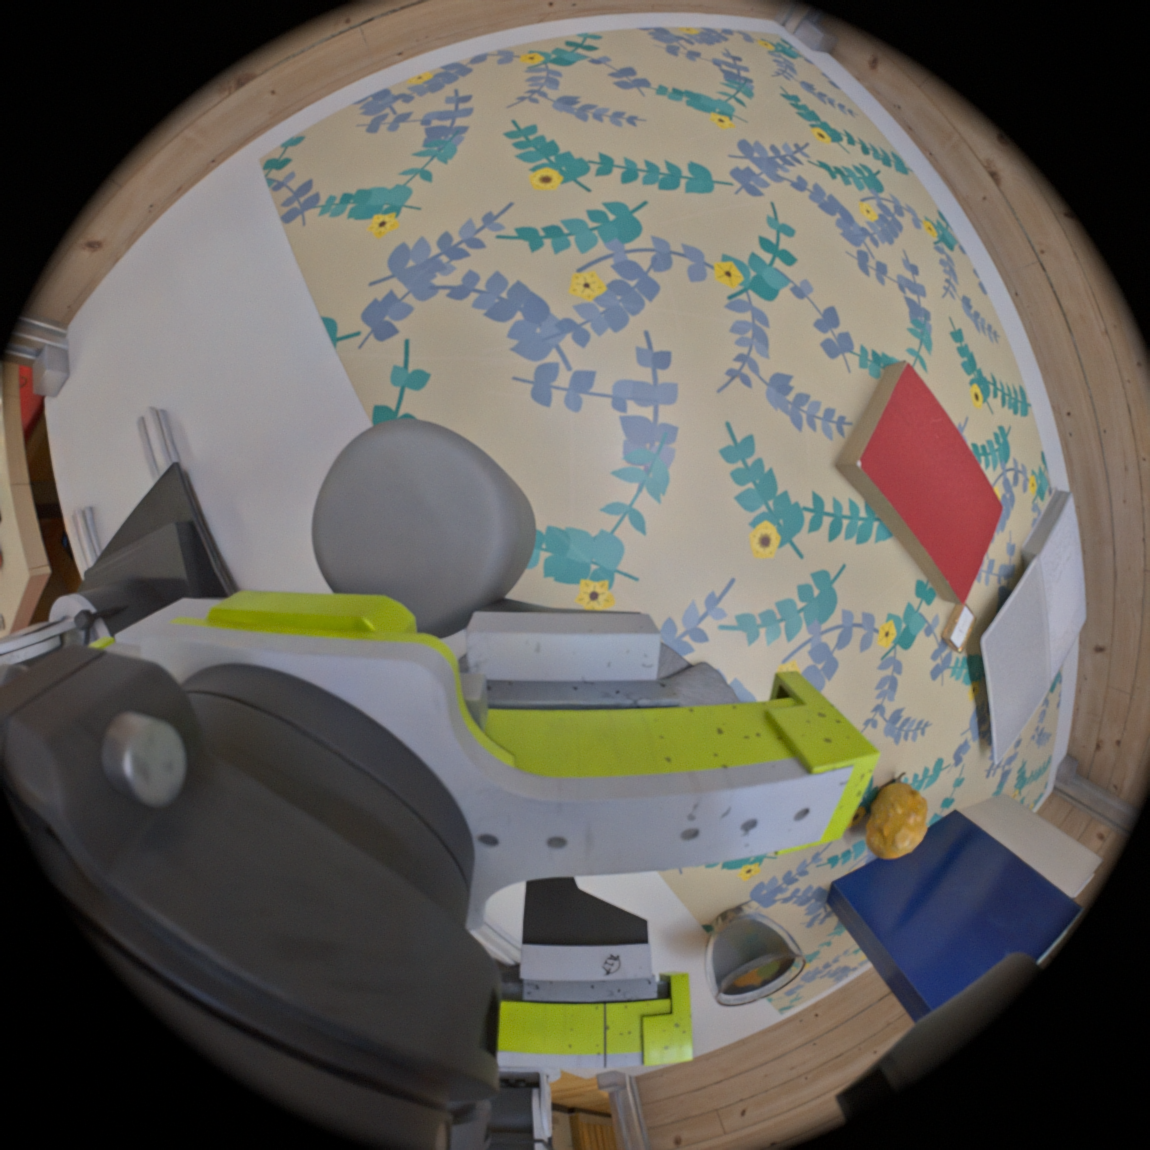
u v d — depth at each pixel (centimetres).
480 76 20.0
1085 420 24.8
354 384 23.8
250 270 21.6
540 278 23.9
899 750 31.8
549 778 5.8
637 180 23.2
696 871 31.2
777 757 6.2
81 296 17.4
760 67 21.0
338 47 13.5
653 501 26.5
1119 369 16.6
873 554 28.5
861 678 30.0
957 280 26.1
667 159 22.9
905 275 25.7
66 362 18.8
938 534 26.1
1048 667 30.6
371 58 16.7
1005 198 18.4
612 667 8.5
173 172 15.2
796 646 28.9
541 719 7.3
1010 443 28.9
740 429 26.4
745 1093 29.3
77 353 19.4
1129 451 19.4
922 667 30.7
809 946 35.8
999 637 28.4
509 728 7.0
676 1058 6.9
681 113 22.1
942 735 32.4
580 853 5.7
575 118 21.7
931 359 26.9
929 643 30.4
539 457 25.6
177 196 18.1
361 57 16.0
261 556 24.9
